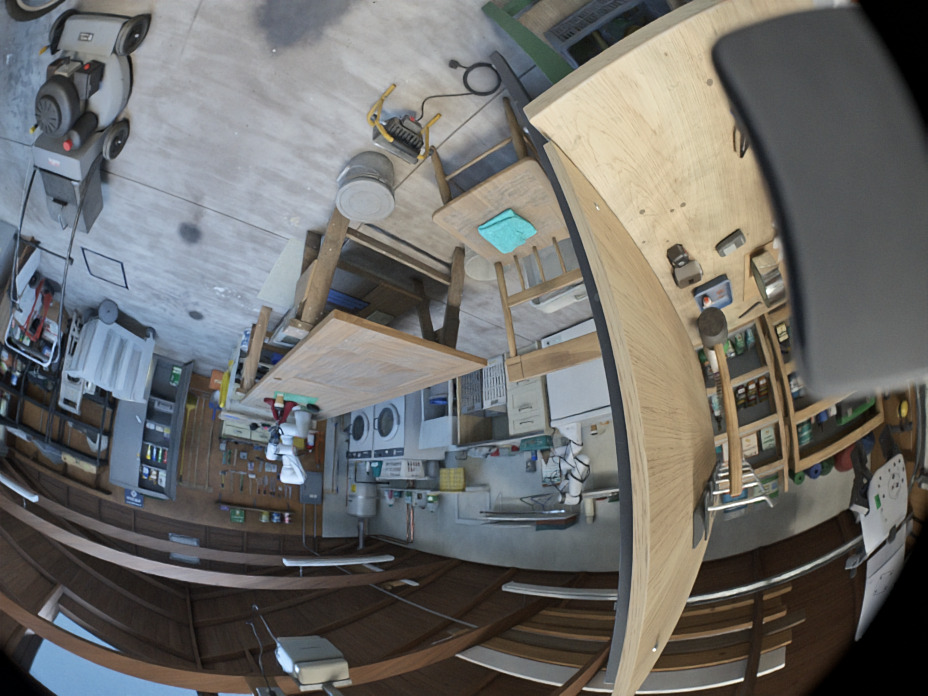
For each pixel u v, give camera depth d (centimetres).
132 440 294.4
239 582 196.6
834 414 77.4
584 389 248.6
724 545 135.9
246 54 80.5
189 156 117.4
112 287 209.6
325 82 98.2
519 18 59.7
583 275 28.5
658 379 23.5
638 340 21.8
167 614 166.5
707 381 205.5
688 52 18.2
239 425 403.9
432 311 257.3
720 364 39.9
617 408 22.4
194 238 170.3
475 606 236.4
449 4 71.8
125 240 160.5
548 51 39.5
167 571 158.1
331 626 220.0
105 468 272.0
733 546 128.3
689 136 28.4
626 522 18.2
